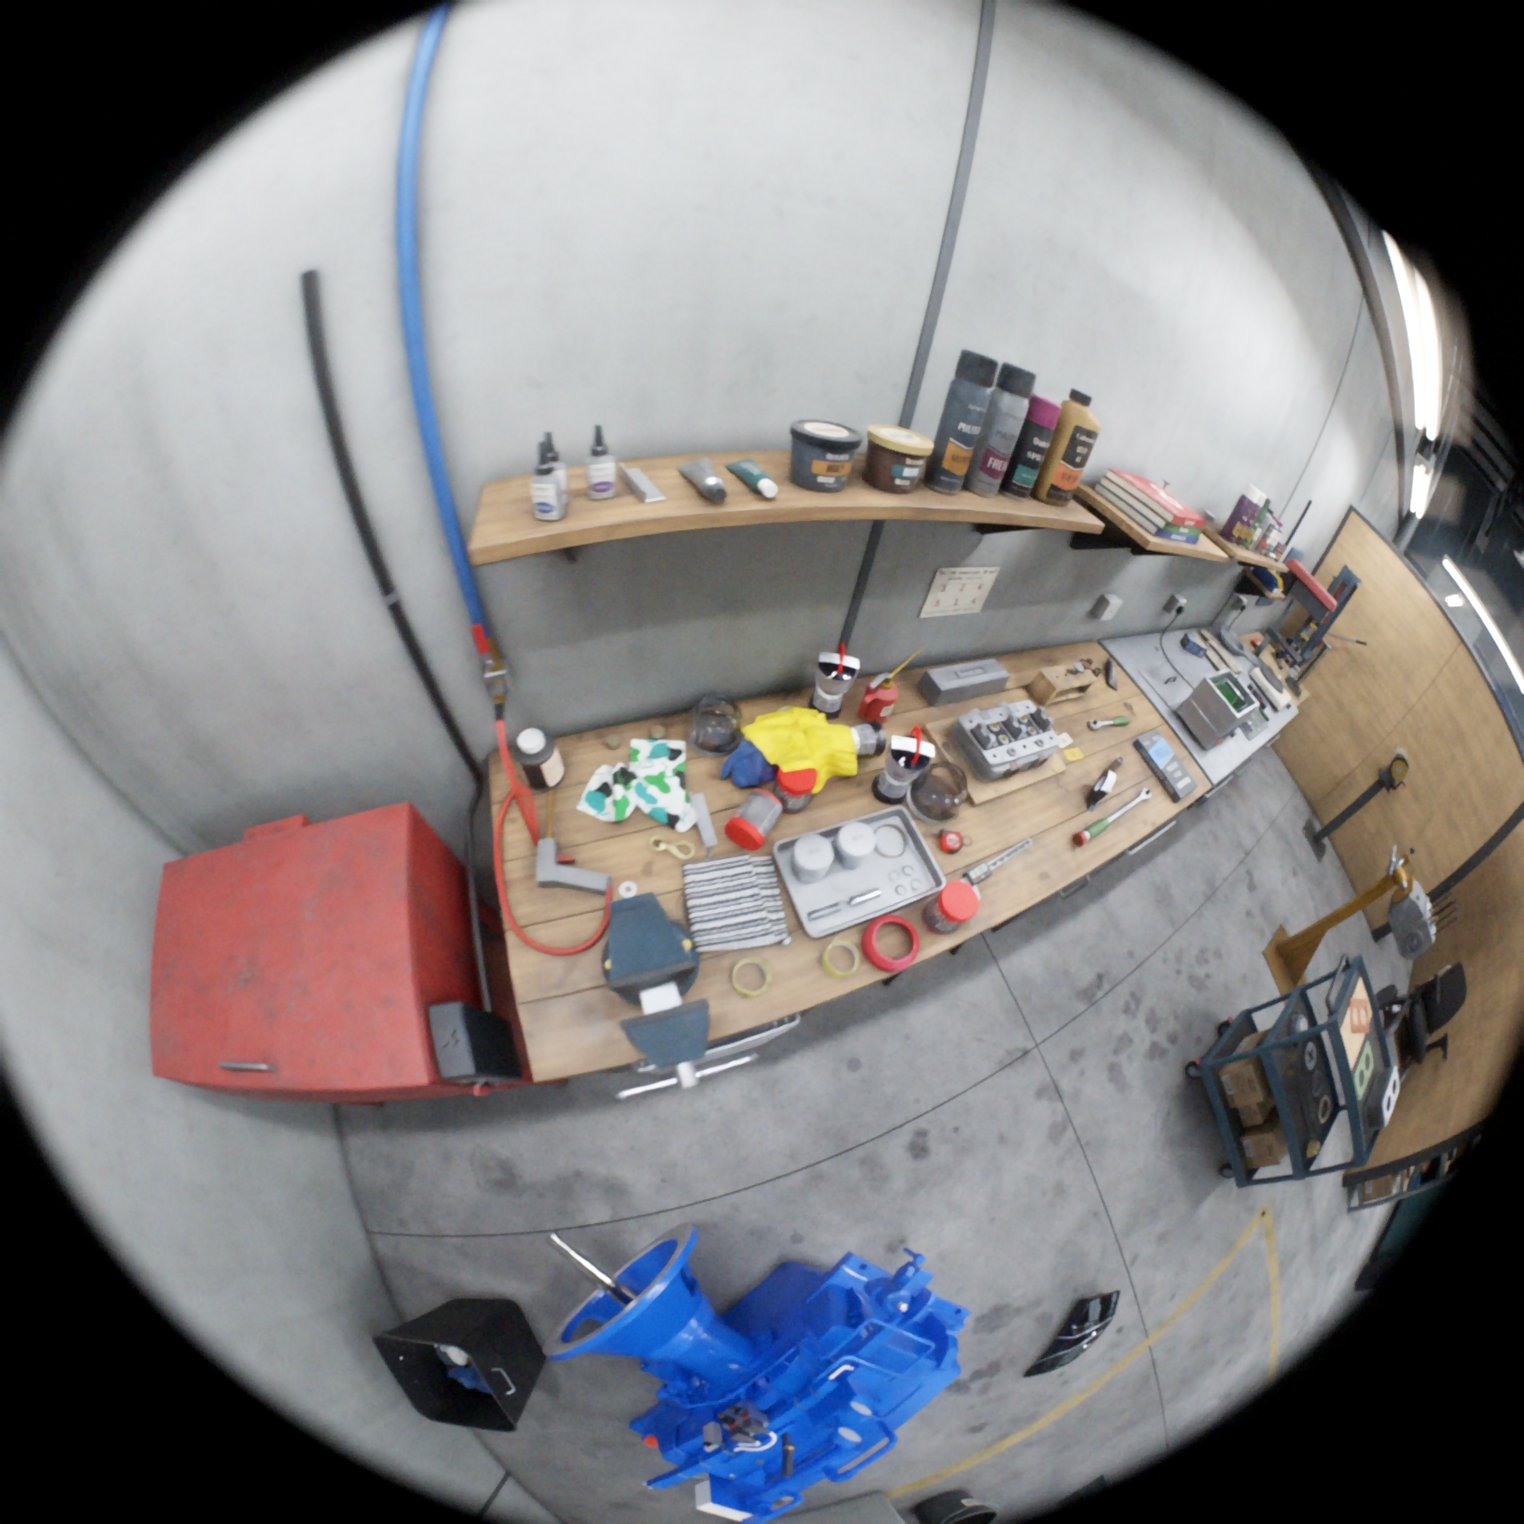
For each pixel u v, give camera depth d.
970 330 0.599
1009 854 0.993
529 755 0.910
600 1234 1.024
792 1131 1.319
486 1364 0.418
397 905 0.693
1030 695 1.329
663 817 0.965
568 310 0.443
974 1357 0.693
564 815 0.957
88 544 0.213
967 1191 1.176
